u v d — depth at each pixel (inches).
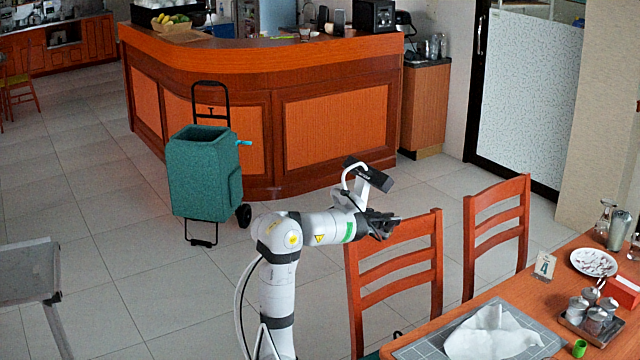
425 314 106.97
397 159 178.82
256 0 219.81
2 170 175.02
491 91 160.47
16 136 207.15
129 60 190.91
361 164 41.36
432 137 177.86
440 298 77.80
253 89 138.76
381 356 56.91
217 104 141.36
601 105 118.69
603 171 122.67
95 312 106.92
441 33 166.04
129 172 171.62
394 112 165.40
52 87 277.86
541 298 64.20
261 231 39.09
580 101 123.88
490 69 158.45
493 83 158.93
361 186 43.18
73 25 319.94
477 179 164.37
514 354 55.18
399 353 56.58
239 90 138.56
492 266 121.62
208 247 130.43
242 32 245.25
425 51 168.95
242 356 96.64
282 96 141.80
